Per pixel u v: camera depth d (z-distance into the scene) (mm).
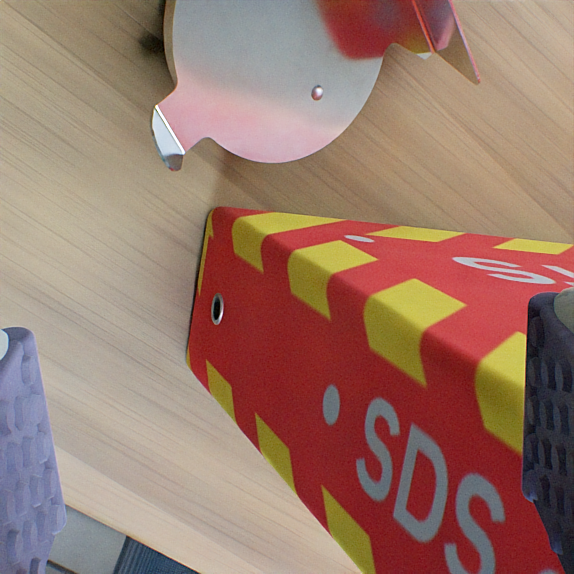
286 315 254
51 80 294
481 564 169
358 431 213
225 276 298
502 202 356
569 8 347
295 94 300
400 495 196
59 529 104
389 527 198
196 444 338
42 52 292
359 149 333
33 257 305
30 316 309
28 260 304
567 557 91
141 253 316
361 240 295
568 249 351
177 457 337
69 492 327
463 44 291
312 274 243
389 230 325
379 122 333
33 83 293
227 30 281
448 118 341
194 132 284
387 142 335
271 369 260
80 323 315
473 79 301
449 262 282
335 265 249
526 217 361
